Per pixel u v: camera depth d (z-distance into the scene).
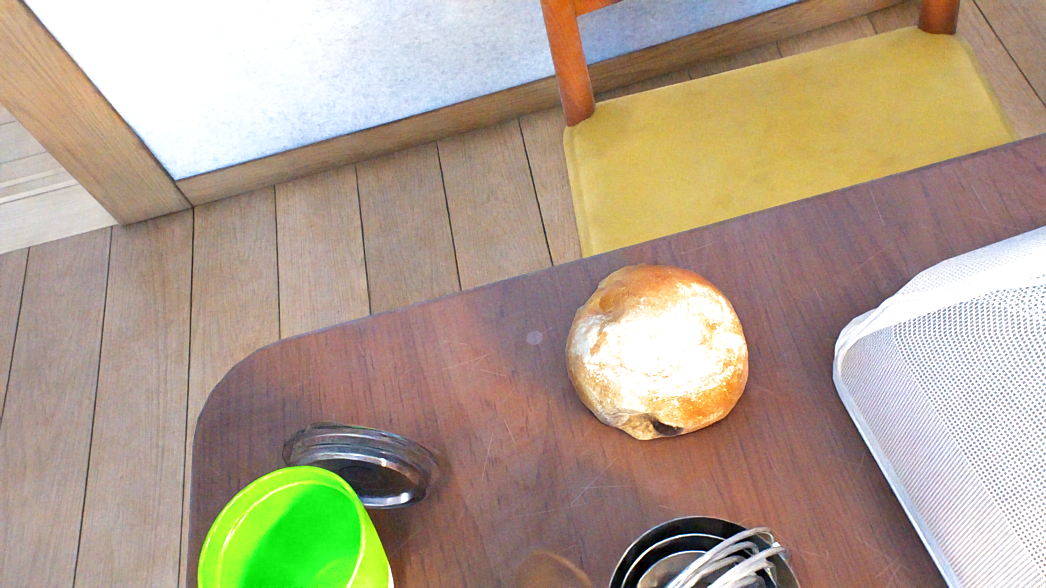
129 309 1.672
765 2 1.620
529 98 1.690
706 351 0.498
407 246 1.619
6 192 1.894
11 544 1.471
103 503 1.475
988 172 0.579
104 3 1.418
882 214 0.579
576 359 0.520
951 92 0.960
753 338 0.553
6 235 1.830
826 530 0.488
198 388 1.552
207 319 1.624
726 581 0.389
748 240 0.589
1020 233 0.554
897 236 0.569
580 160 1.023
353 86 1.612
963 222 0.565
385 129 1.692
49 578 1.427
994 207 0.566
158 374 1.584
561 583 0.501
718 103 1.014
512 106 1.698
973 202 0.571
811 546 0.485
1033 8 1.601
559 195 1.608
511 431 0.554
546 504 0.526
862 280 0.558
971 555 0.436
